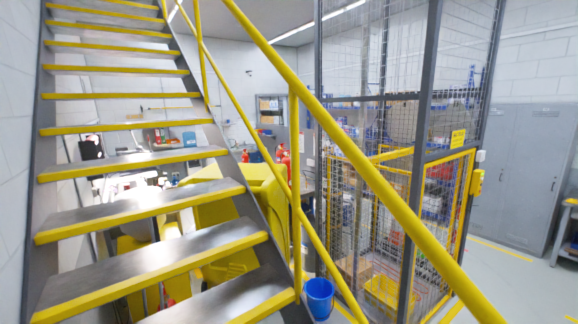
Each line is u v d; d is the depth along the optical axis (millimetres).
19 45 1187
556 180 2616
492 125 2989
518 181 2876
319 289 2308
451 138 1628
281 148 3226
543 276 2565
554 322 2045
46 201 1074
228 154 1481
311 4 3692
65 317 780
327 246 2472
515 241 2995
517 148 2834
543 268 2682
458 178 2064
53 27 1784
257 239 1158
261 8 3778
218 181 1452
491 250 3027
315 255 2531
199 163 5300
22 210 878
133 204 1150
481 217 3252
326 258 835
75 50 1745
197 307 993
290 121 857
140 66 4606
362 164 624
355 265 2123
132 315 1975
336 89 5588
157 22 2288
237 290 1076
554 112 2543
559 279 2516
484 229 3246
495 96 3260
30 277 800
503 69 3148
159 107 4827
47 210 1064
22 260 808
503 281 2516
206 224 2210
